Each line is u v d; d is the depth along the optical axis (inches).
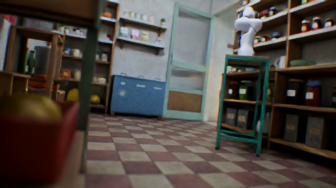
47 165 15.65
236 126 102.01
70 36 121.02
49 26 69.72
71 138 25.44
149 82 129.43
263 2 99.86
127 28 136.29
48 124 15.64
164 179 39.31
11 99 17.43
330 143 68.59
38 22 66.05
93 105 122.61
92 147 53.89
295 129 72.03
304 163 61.82
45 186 15.12
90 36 36.82
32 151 15.25
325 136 64.07
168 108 143.28
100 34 134.20
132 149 57.10
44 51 82.63
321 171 53.91
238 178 44.23
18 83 58.18
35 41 91.99
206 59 155.13
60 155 16.13
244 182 42.14
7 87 46.14
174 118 145.04
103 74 135.51
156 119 132.58
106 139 64.40
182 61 155.17
